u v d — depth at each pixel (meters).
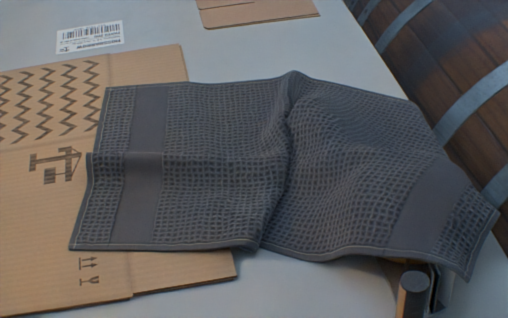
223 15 1.082
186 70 0.968
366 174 0.699
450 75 1.272
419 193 0.666
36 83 0.960
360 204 0.673
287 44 1.013
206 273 0.680
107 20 1.102
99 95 0.926
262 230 0.710
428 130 0.839
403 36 1.429
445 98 1.262
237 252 0.708
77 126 0.876
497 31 1.258
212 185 0.772
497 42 1.242
